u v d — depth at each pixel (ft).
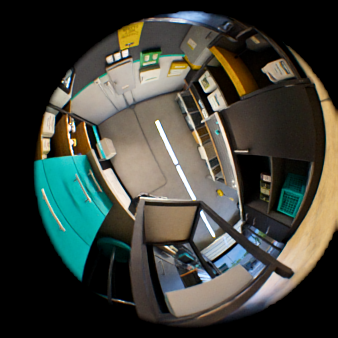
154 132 6.625
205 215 10.076
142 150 6.505
